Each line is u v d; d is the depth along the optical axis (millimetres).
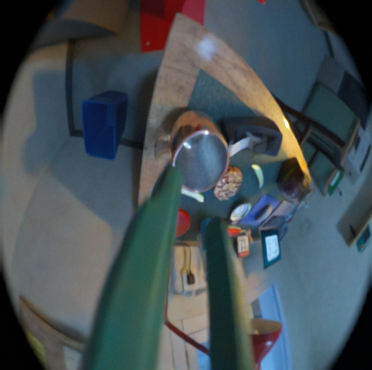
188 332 378
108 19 192
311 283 735
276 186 411
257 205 469
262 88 173
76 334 164
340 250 434
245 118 209
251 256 791
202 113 154
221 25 448
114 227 502
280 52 498
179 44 123
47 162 388
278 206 523
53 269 225
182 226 425
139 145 929
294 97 760
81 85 488
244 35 478
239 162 299
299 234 1084
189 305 455
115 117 495
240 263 712
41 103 199
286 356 334
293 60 503
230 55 137
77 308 226
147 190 310
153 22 395
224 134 201
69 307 204
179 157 228
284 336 458
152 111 188
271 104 195
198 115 147
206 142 234
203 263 428
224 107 201
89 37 294
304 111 811
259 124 192
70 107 519
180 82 164
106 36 355
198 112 155
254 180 359
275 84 711
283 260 953
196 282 523
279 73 633
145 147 231
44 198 315
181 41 120
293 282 823
